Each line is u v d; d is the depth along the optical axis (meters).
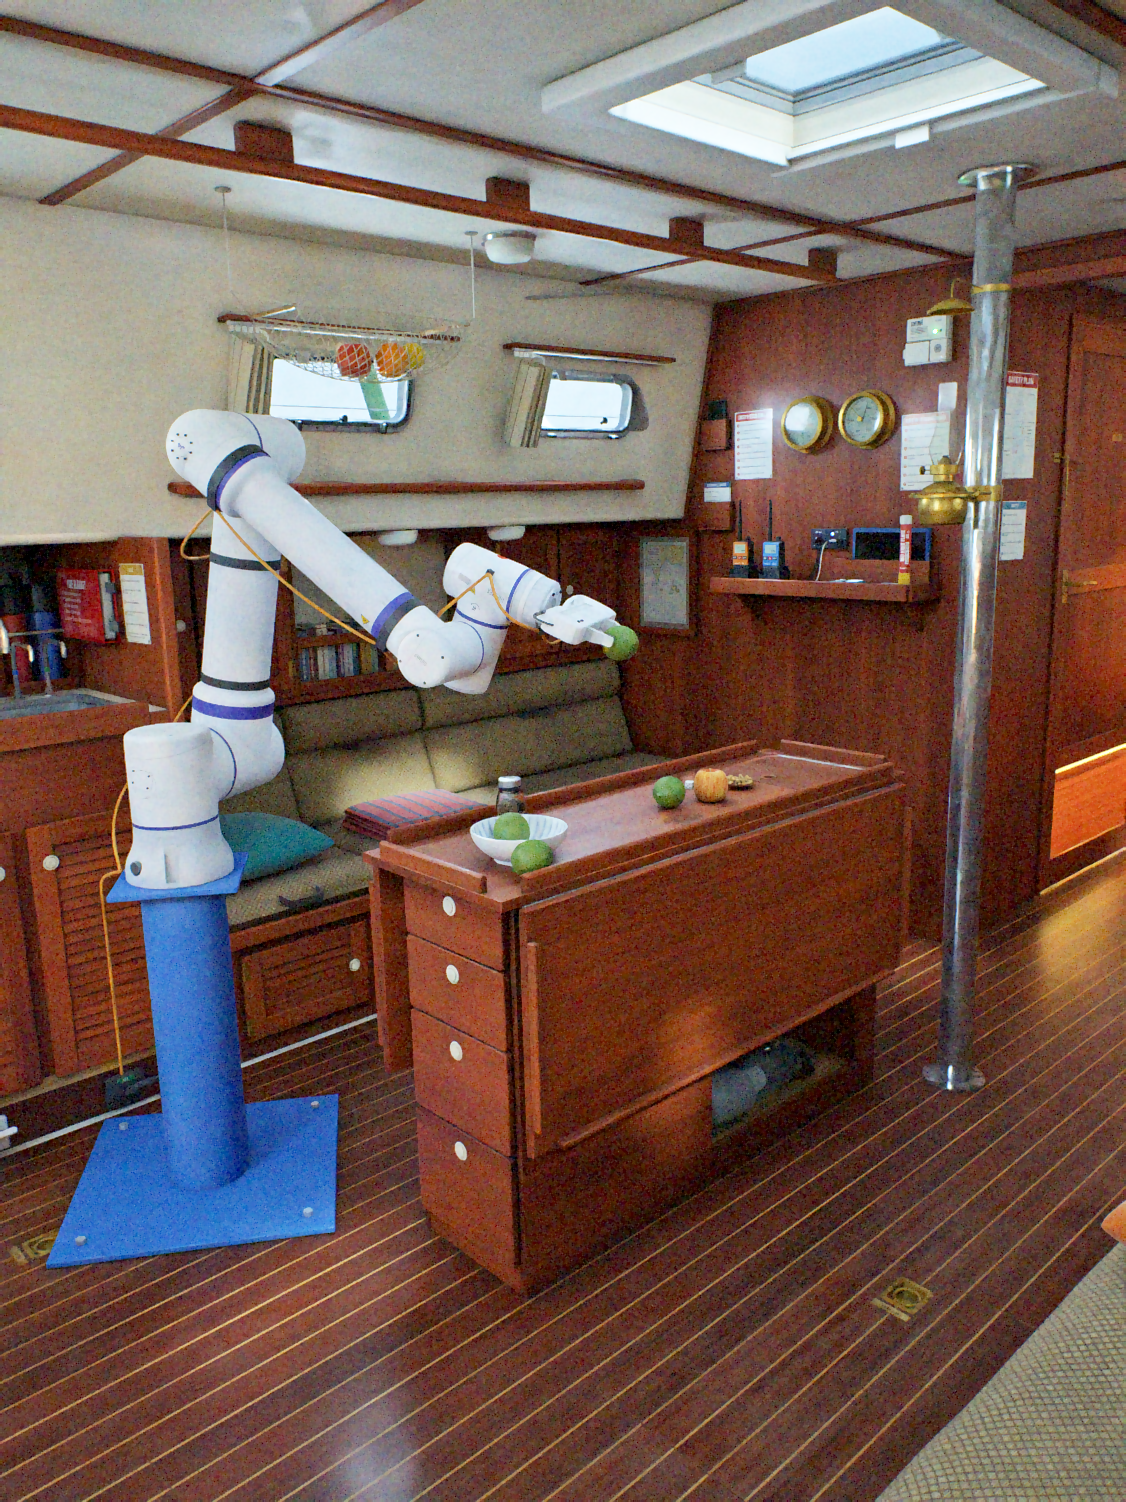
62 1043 2.513
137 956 2.607
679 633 4.041
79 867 2.492
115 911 2.562
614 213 2.534
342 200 2.372
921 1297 1.974
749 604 3.760
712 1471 1.615
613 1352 1.846
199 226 2.551
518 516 3.453
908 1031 2.927
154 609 2.568
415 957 2.033
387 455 3.073
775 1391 1.757
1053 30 1.588
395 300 2.939
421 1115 2.102
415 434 3.111
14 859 2.392
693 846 2.049
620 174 2.208
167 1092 2.264
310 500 2.960
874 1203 2.218
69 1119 2.566
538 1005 1.783
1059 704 3.792
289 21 1.498
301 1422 1.720
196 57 1.609
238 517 2.060
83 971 2.527
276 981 2.866
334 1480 1.616
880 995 3.142
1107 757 4.150
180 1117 2.263
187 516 2.751
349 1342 1.882
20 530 2.504
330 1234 2.164
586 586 4.139
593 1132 1.911
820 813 2.275
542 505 3.503
